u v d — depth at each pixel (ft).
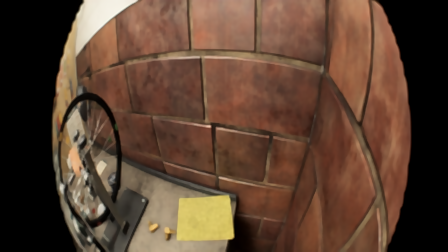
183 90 1.815
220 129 1.936
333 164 0.977
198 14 1.371
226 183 2.348
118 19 1.494
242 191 2.348
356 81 0.669
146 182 2.585
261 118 1.737
